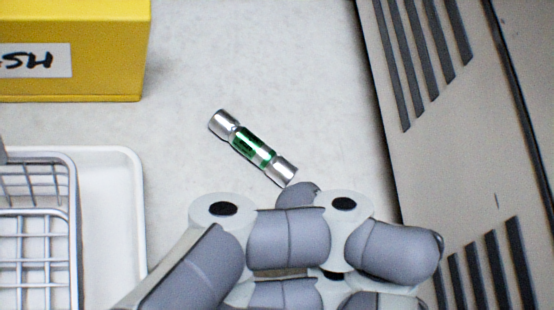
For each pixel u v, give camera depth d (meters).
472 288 0.258
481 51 0.250
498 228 0.240
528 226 0.222
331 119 0.364
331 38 0.390
